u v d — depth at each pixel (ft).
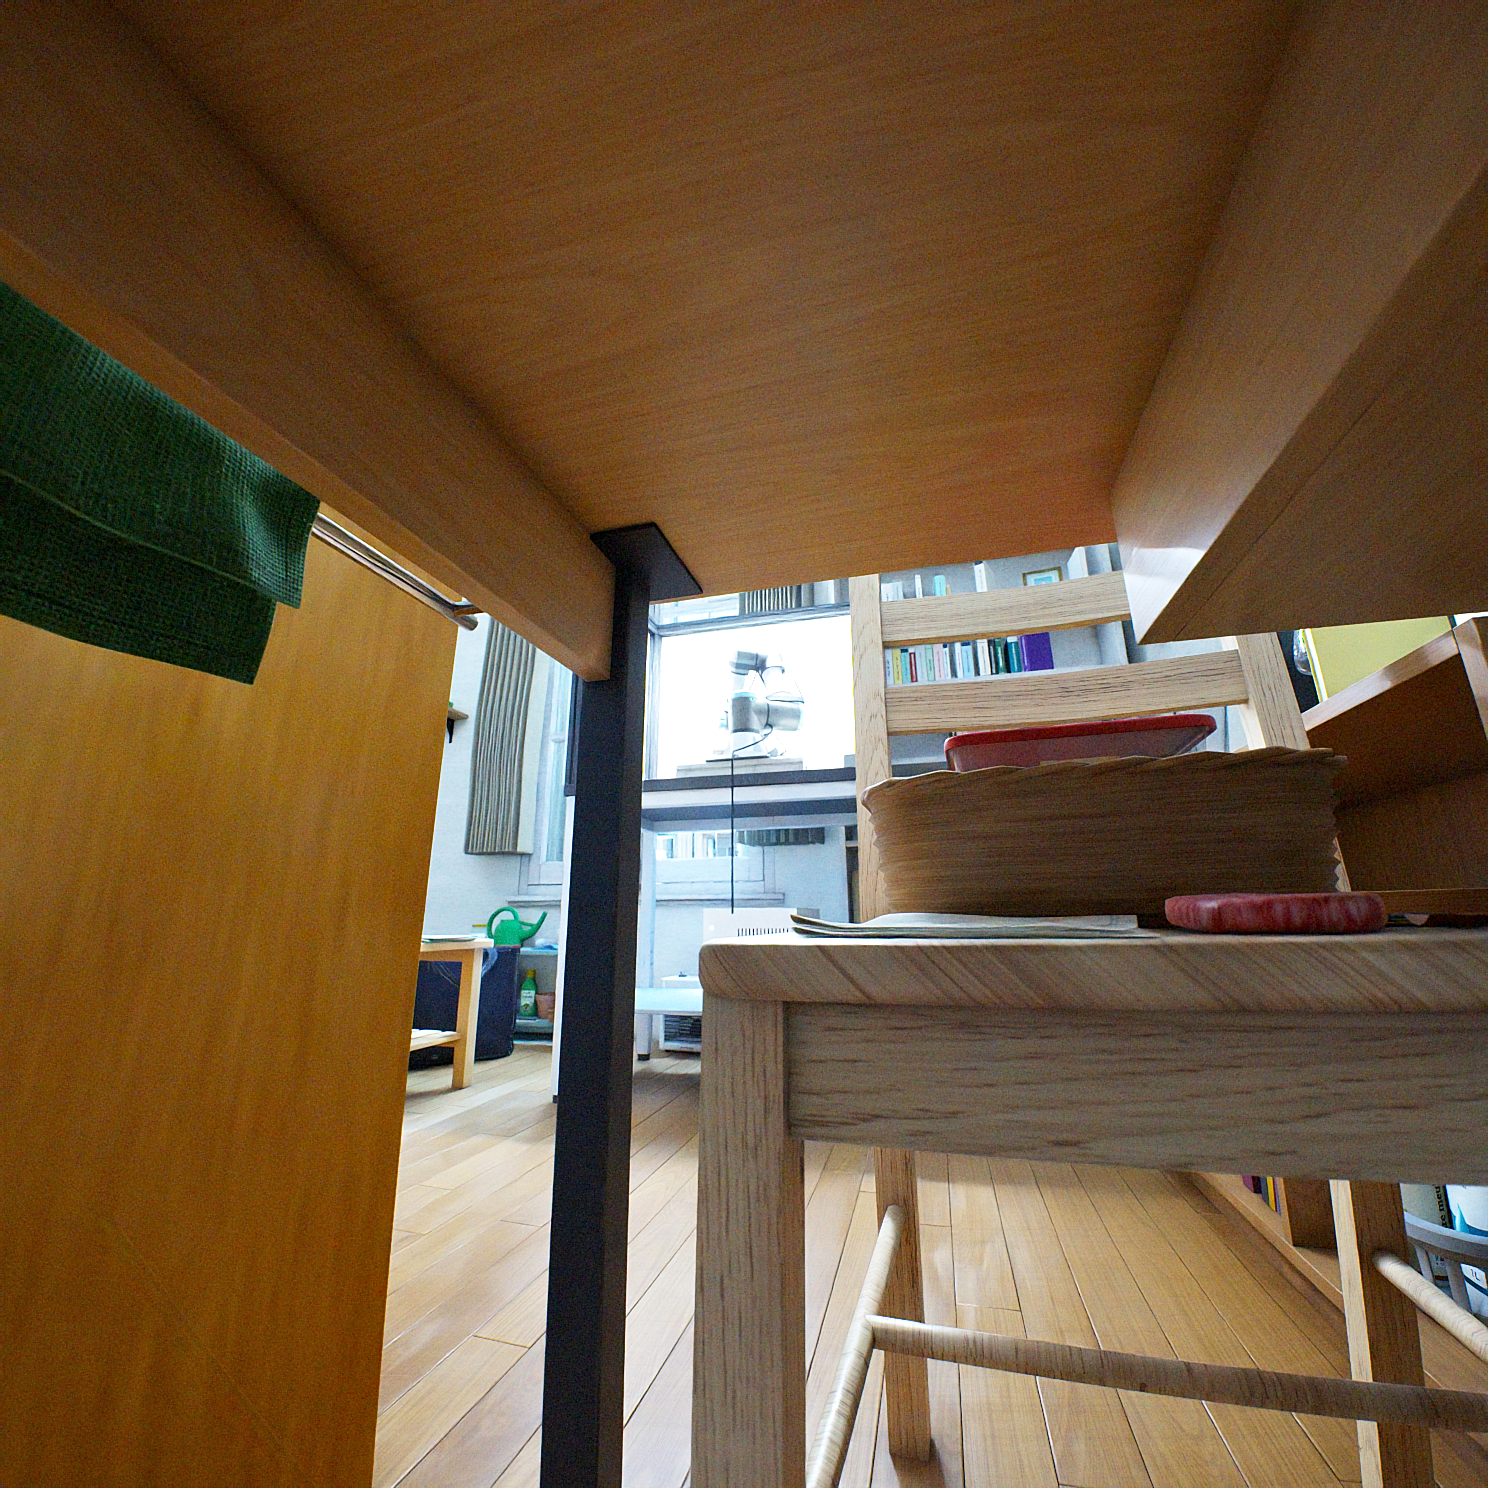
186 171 0.613
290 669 1.777
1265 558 0.901
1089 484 1.254
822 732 7.603
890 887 1.480
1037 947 0.720
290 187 0.716
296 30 0.578
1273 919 0.758
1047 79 0.625
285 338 0.718
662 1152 4.235
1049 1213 3.273
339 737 1.818
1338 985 0.619
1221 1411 1.871
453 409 0.998
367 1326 1.563
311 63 0.604
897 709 2.287
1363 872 3.649
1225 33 0.582
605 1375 1.121
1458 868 2.946
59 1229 1.279
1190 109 0.646
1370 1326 1.492
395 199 0.735
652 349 0.951
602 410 1.067
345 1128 1.632
